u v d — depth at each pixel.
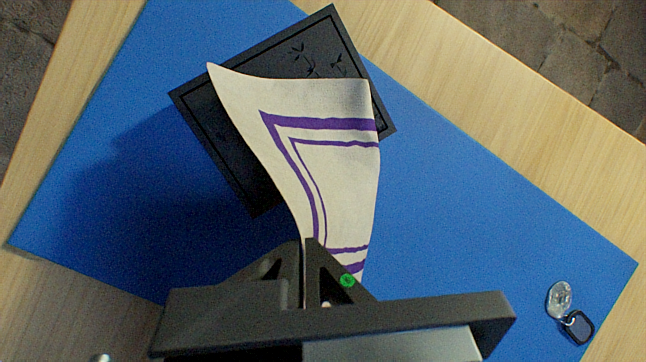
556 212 0.312
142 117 0.218
